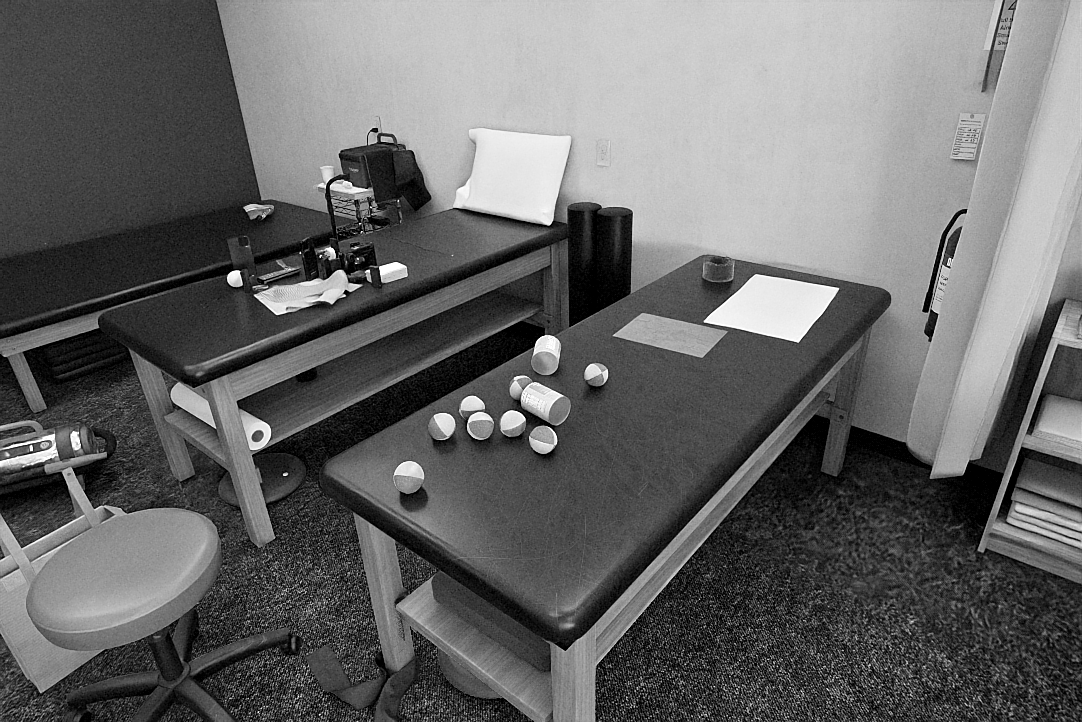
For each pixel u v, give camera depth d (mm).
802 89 2420
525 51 3138
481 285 2910
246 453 2239
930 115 2197
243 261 2679
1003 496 2337
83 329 3329
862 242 2483
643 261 3149
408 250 2942
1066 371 2206
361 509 1430
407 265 2762
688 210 2898
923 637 1959
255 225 4421
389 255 2888
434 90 3616
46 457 2595
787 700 1796
